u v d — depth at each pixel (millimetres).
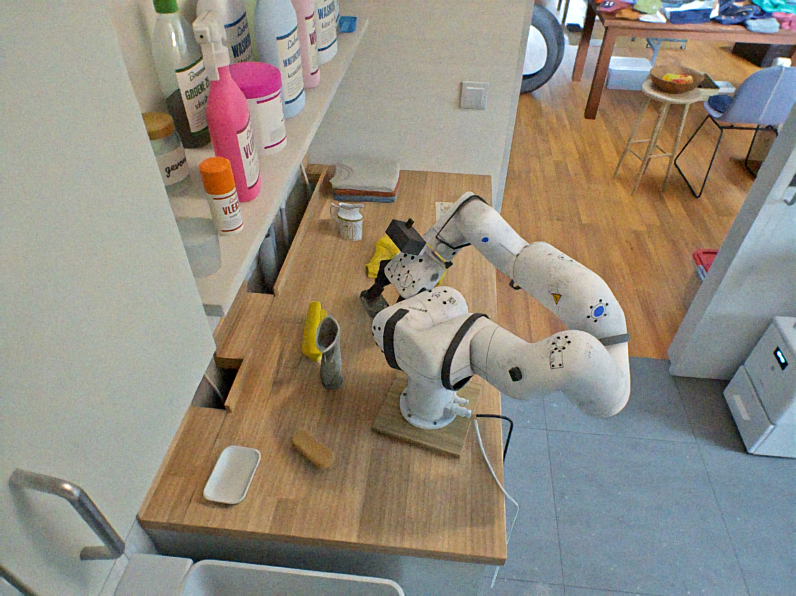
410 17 1591
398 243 1002
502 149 1840
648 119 4445
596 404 756
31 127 317
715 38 3956
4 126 298
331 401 1176
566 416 2264
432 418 1112
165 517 980
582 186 3641
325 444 1097
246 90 862
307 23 1091
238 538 998
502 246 1000
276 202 853
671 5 4079
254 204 837
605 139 4163
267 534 967
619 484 2040
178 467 1054
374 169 1811
